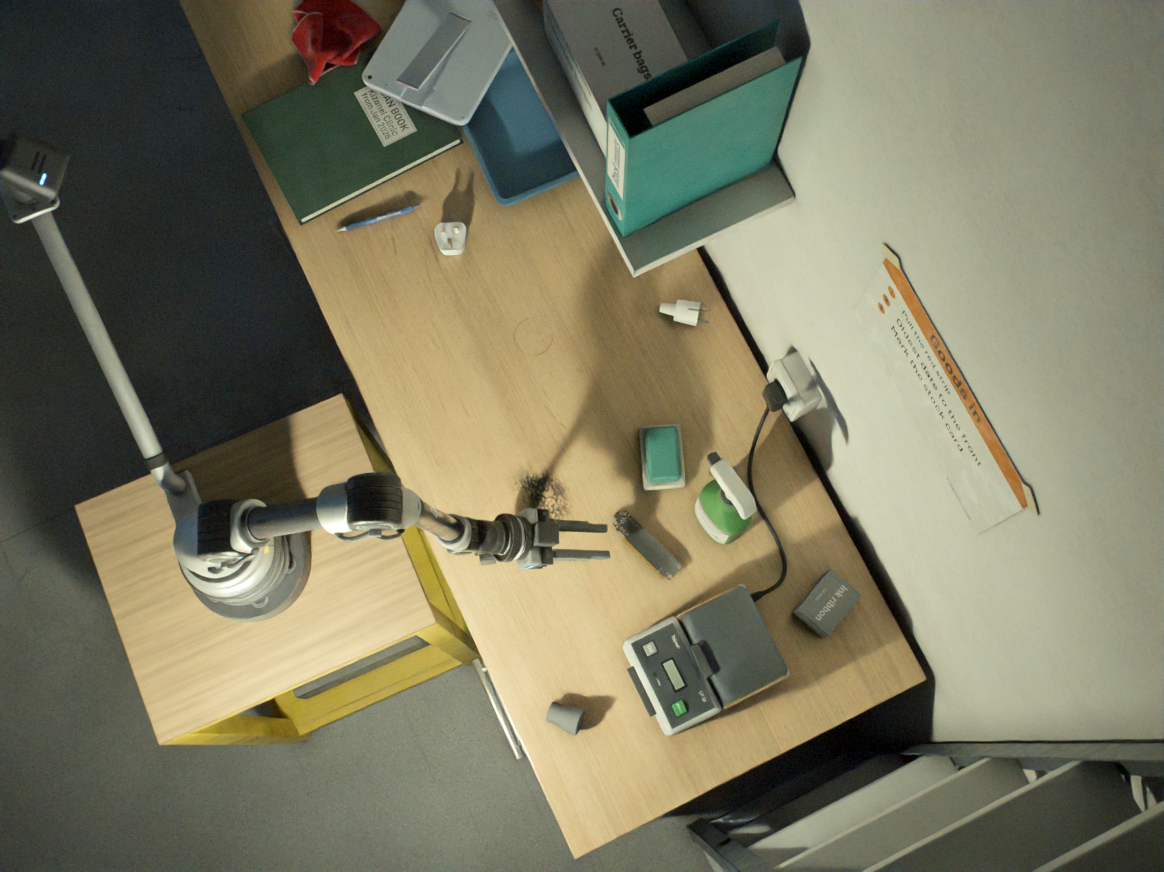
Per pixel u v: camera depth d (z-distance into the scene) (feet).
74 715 9.423
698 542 6.716
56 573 9.657
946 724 6.802
